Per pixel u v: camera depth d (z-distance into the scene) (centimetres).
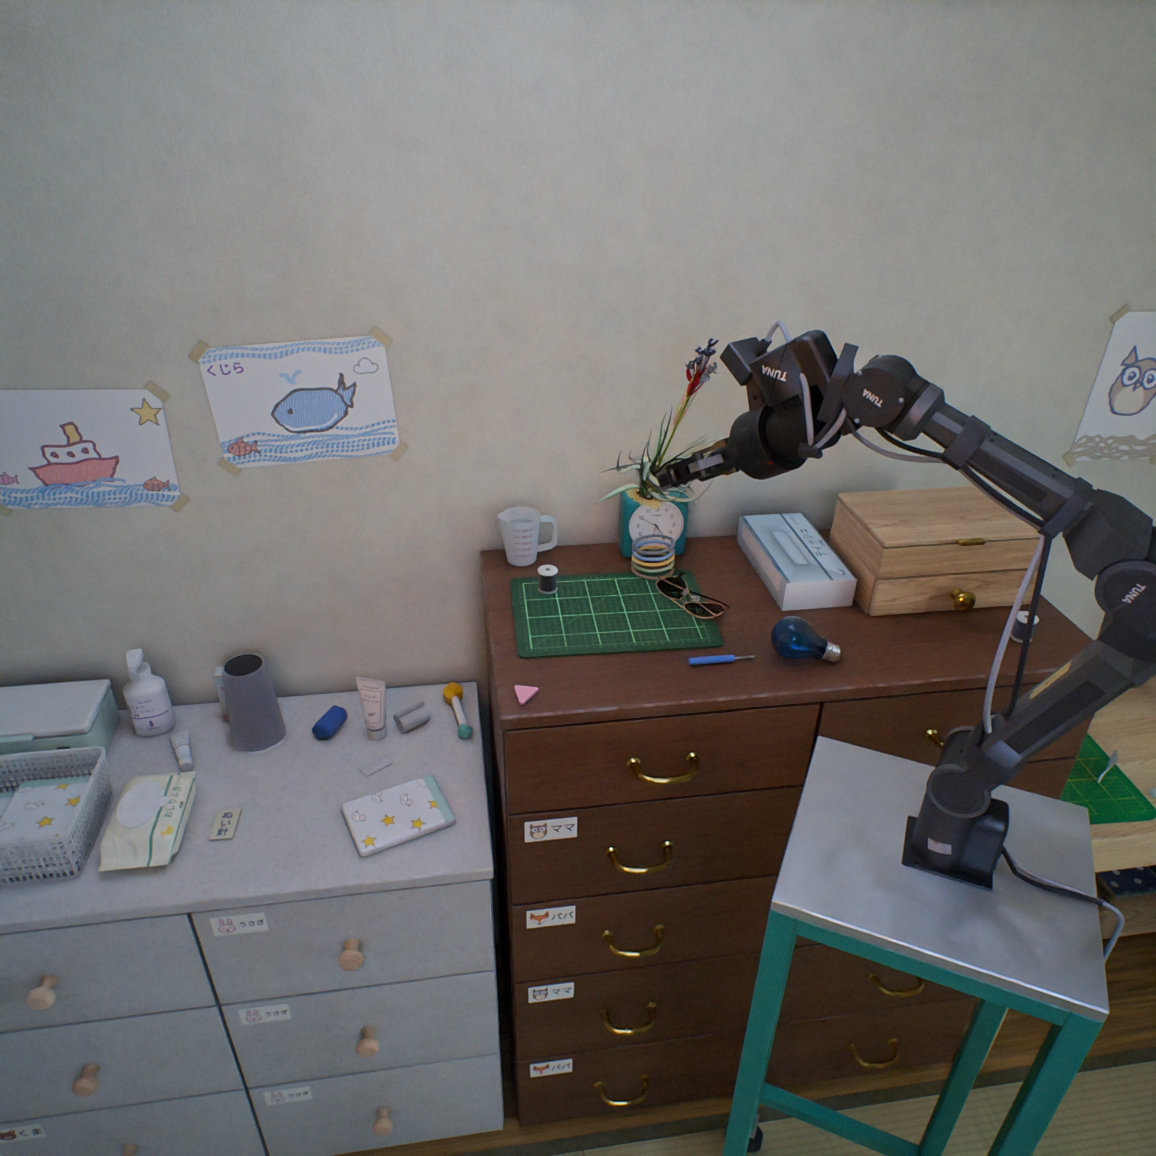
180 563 143.6
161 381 128.3
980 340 144.7
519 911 132.7
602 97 117.9
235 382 129.8
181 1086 142.3
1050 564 171.6
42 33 105.3
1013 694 81.7
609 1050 155.6
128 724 152.4
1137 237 139.6
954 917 92.4
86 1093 133.5
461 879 126.6
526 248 126.4
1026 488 76.0
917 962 90.1
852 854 99.5
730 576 143.7
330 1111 152.3
